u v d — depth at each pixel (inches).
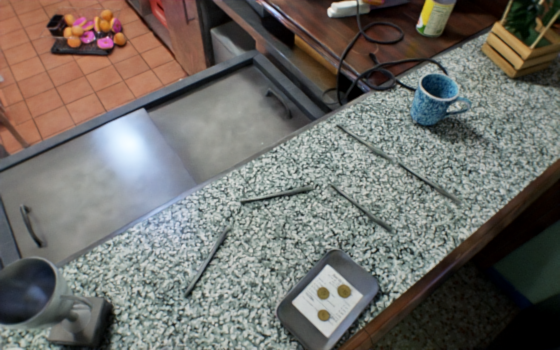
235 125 45.15
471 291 67.26
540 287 59.98
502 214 28.64
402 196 29.27
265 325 23.54
